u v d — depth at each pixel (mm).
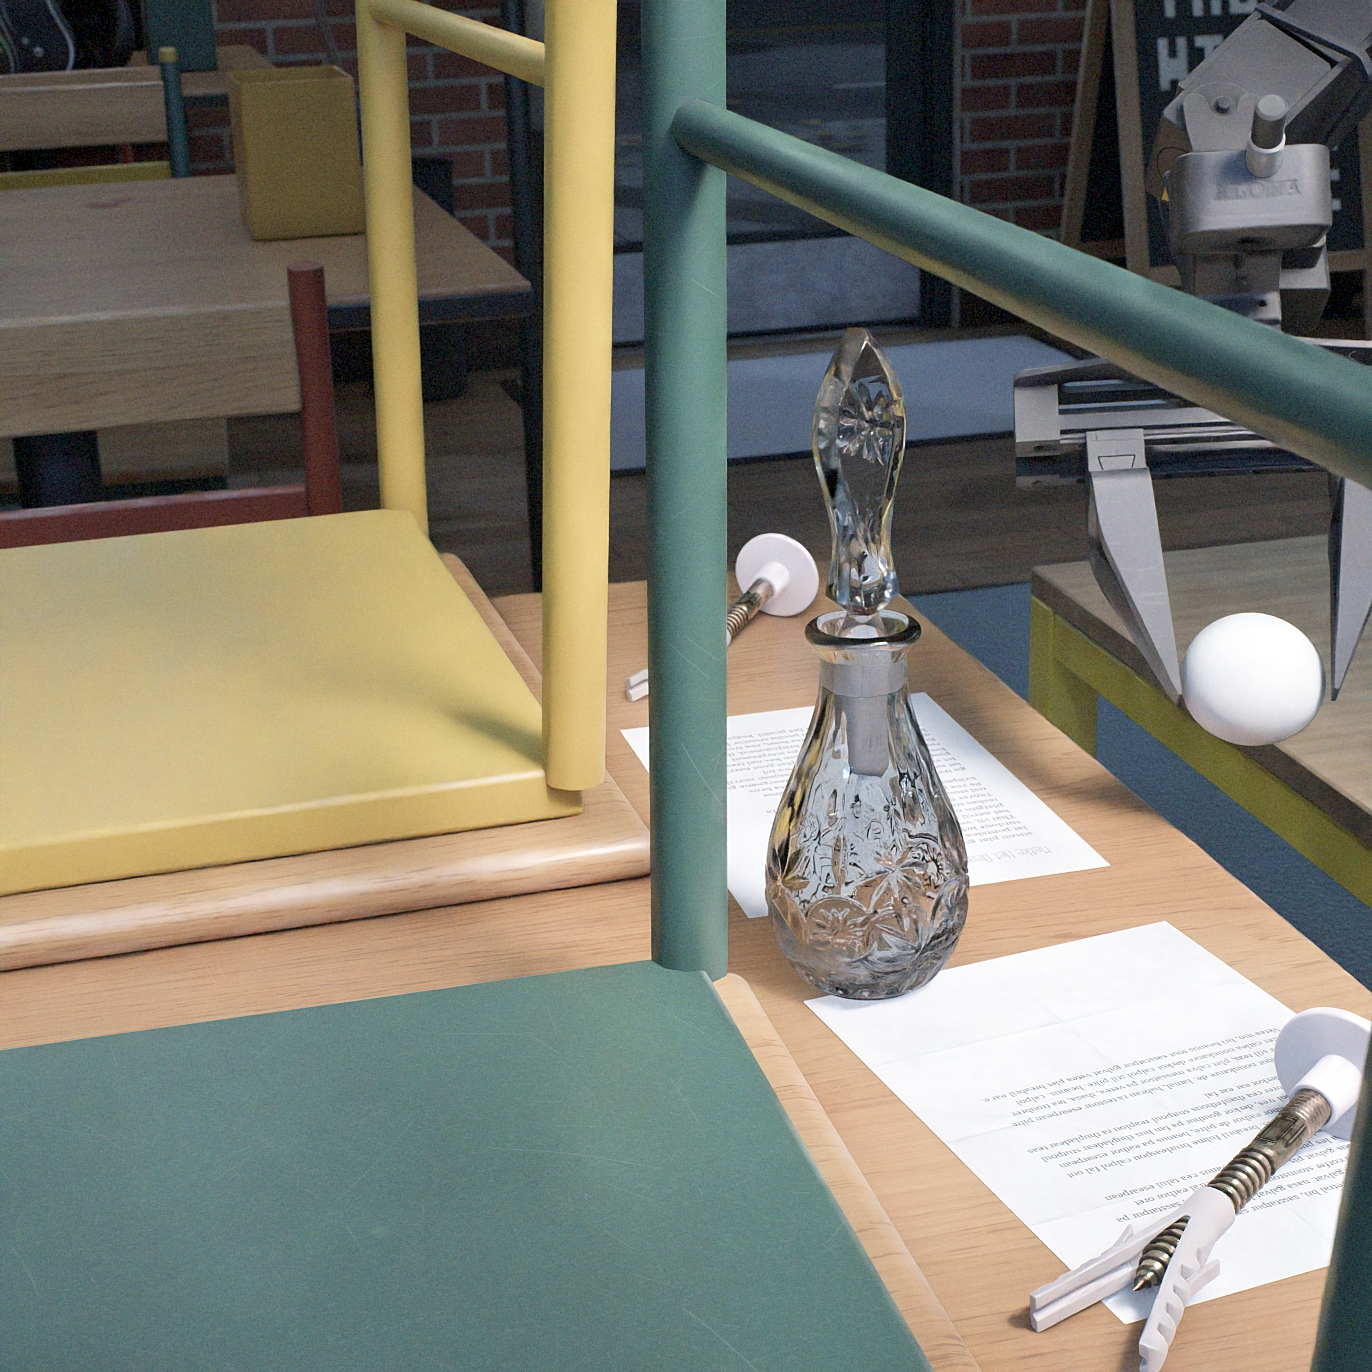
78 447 2150
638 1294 508
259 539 1067
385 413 1095
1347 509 775
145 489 2539
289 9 4729
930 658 991
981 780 863
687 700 629
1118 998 701
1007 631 3315
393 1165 561
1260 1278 566
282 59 4757
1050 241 375
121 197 2364
